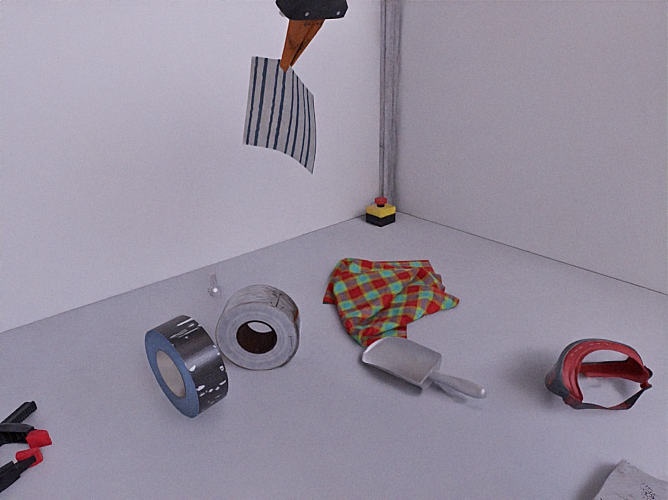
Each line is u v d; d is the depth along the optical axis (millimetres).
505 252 1156
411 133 1347
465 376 718
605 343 674
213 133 1045
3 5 740
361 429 624
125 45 873
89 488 551
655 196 898
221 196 1108
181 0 914
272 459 582
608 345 672
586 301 919
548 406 652
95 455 597
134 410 673
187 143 1012
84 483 558
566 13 927
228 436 620
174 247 1068
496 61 1075
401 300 905
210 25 966
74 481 561
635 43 851
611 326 834
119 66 877
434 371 690
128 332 869
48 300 922
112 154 917
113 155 919
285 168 1208
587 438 596
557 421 625
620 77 886
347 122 1301
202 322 893
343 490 537
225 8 976
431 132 1288
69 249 919
